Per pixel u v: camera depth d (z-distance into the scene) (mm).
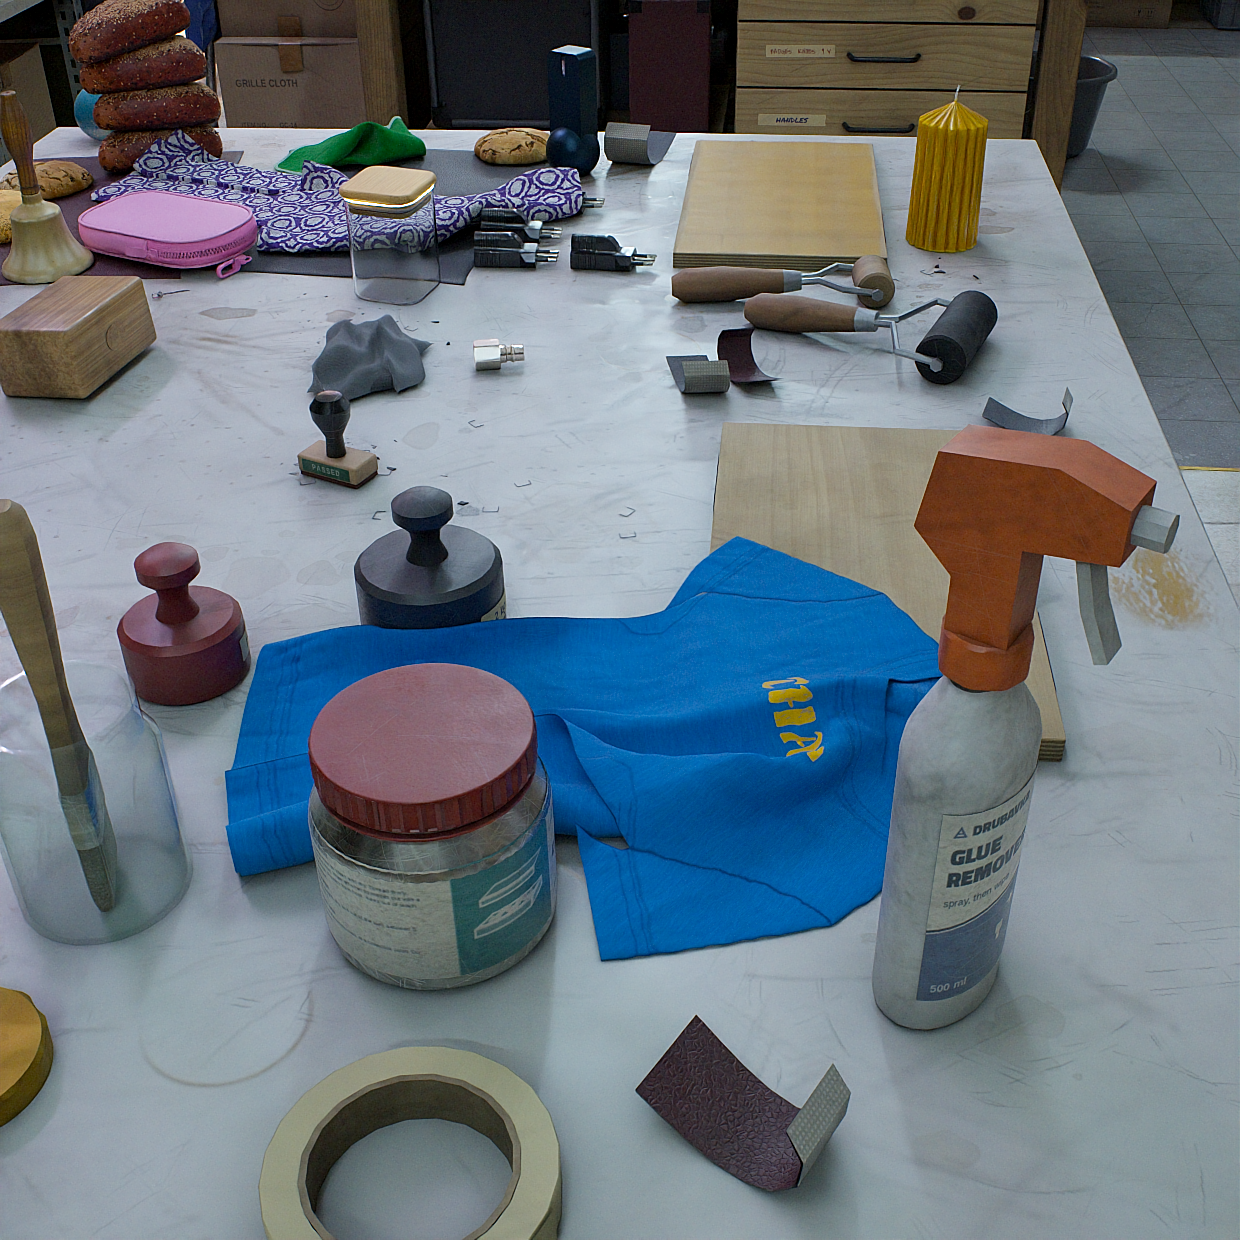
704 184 1470
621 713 788
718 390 1103
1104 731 773
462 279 1309
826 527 920
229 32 3128
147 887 689
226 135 1694
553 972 643
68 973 646
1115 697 797
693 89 2834
